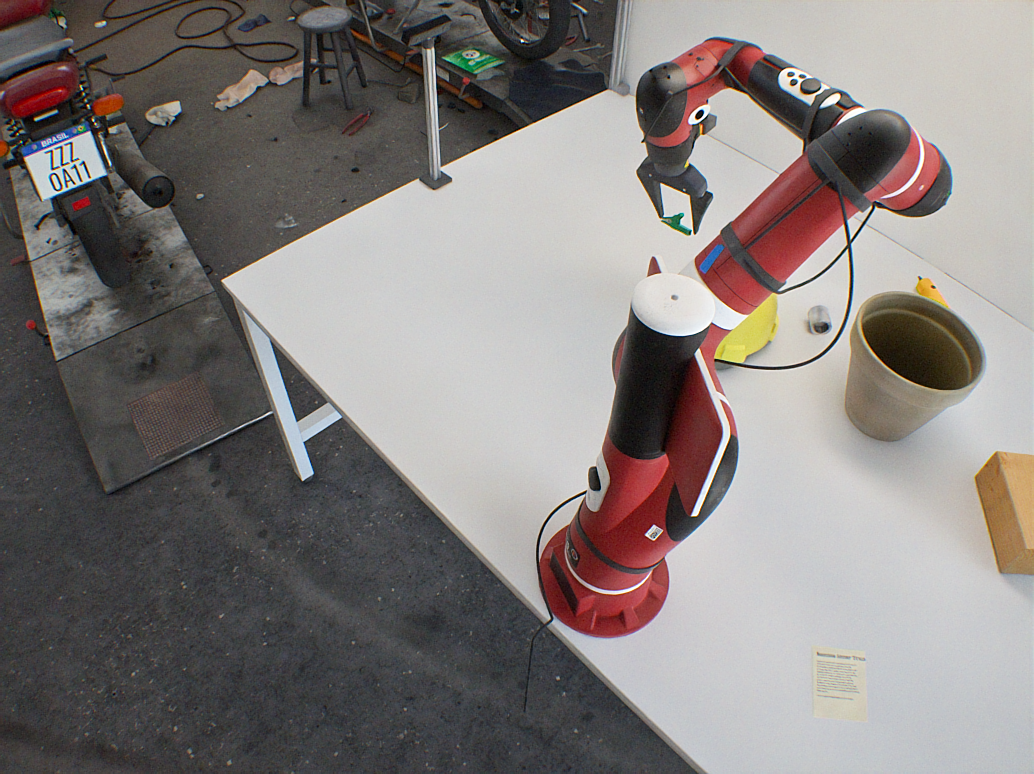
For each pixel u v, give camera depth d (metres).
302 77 3.811
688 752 1.017
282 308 1.575
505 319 1.559
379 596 2.002
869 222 1.785
